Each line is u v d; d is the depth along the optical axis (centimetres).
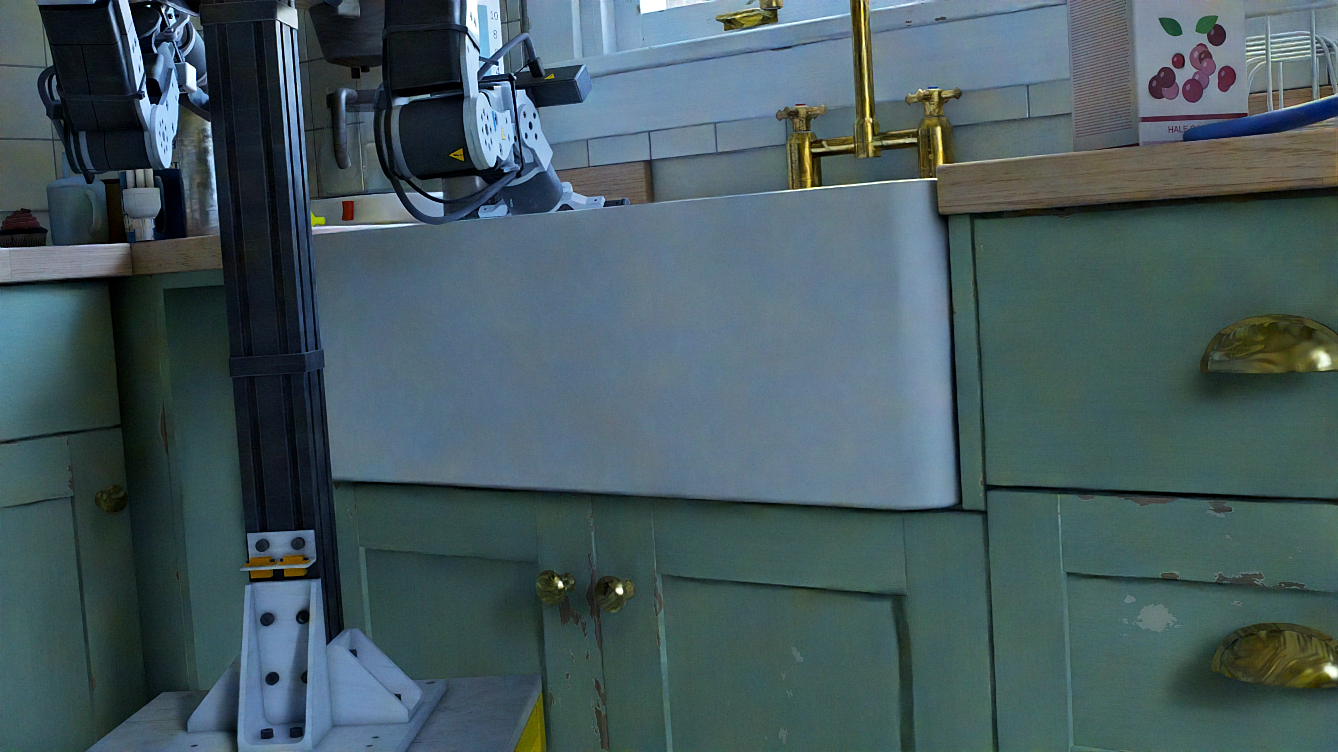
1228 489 110.4
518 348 146.7
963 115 186.6
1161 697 115.7
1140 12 115.4
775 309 128.9
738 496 133.4
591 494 146.9
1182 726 115.0
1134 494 115.7
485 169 128.4
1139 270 112.7
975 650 123.8
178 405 185.1
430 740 128.7
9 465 172.8
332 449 164.4
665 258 135.1
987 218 121.5
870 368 124.1
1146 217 112.0
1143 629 116.0
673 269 134.7
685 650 142.5
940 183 119.7
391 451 158.9
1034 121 182.0
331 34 198.2
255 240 128.2
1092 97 121.7
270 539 129.9
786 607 135.3
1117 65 117.9
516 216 145.0
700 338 133.9
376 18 197.5
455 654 160.8
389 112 121.9
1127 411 114.3
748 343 130.9
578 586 148.5
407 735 127.4
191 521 186.5
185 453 185.8
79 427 179.7
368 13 197.0
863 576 129.4
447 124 120.7
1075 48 123.5
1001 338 119.8
